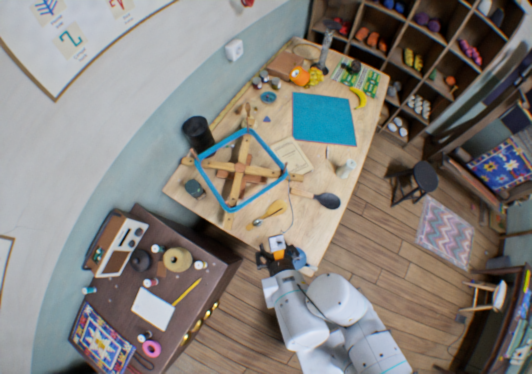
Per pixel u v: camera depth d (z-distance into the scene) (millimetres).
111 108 443
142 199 771
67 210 439
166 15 405
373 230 1590
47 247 395
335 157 918
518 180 950
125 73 420
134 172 657
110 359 522
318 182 880
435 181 1303
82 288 587
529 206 1086
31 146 273
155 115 613
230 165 803
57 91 276
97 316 580
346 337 377
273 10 824
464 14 527
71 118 347
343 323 377
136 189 708
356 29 1192
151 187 792
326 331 351
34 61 189
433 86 1097
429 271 1448
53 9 153
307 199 856
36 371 299
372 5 865
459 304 1304
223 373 1233
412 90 1265
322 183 878
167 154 787
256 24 793
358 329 363
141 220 694
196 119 780
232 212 740
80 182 453
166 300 621
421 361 1157
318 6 1114
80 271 558
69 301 525
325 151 928
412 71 1132
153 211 886
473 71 820
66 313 515
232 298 1442
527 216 1088
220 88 874
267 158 917
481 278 1358
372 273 1477
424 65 1128
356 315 372
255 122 959
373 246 1547
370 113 1006
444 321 1269
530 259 851
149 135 638
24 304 312
